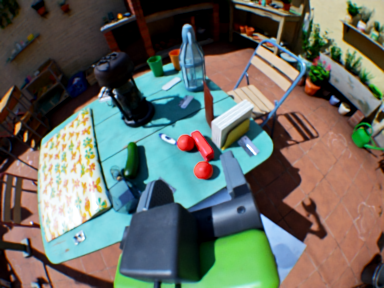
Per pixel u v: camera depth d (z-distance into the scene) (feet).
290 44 5.942
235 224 0.218
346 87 3.802
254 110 3.159
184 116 2.004
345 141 4.074
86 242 1.259
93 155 1.762
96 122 2.156
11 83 4.118
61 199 1.521
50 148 2.003
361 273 1.734
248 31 6.259
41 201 1.493
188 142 1.609
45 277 2.333
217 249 0.194
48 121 6.147
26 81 4.354
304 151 4.111
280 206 3.438
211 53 7.340
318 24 3.835
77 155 1.847
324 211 3.130
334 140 4.156
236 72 6.257
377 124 3.550
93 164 1.682
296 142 4.295
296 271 2.489
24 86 4.534
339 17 2.829
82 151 1.808
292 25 5.076
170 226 0.185
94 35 5.977
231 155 0.393
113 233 1.325
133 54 6.420
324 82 5.182
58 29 4.337
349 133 4.211
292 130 4.524
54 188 1.608
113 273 2.815
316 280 2.194
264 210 3.450
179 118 1.994
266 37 6.501
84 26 5.203
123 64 1.282
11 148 5.825
